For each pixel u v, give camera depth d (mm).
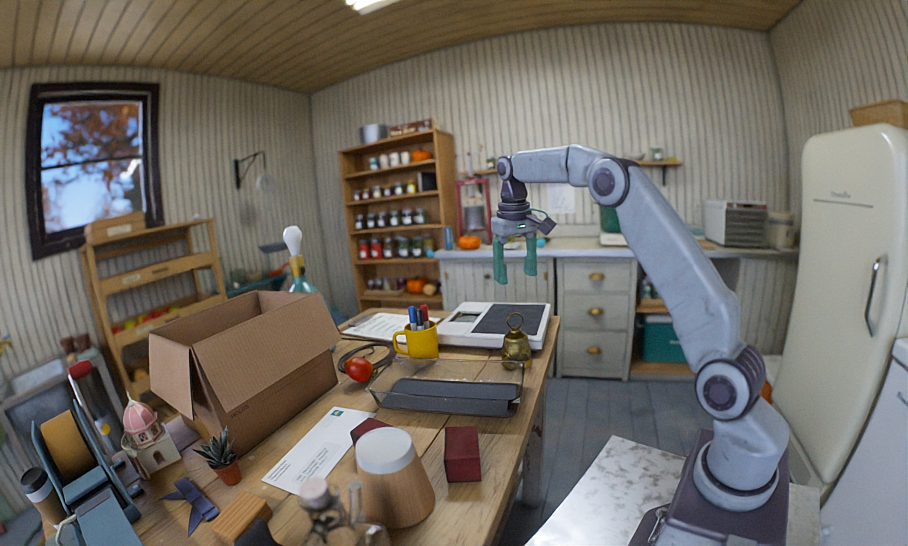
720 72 1710
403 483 360
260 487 419
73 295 1166
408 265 3112
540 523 1123
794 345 1027
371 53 2376
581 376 2217
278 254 2886
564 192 2454
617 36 1941
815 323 872
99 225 1121
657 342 2042
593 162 419
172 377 440
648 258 377
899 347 394
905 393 337
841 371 666
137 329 1328
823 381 770
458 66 2458
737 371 276
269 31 1637
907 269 388
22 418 567
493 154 2575
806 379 894
